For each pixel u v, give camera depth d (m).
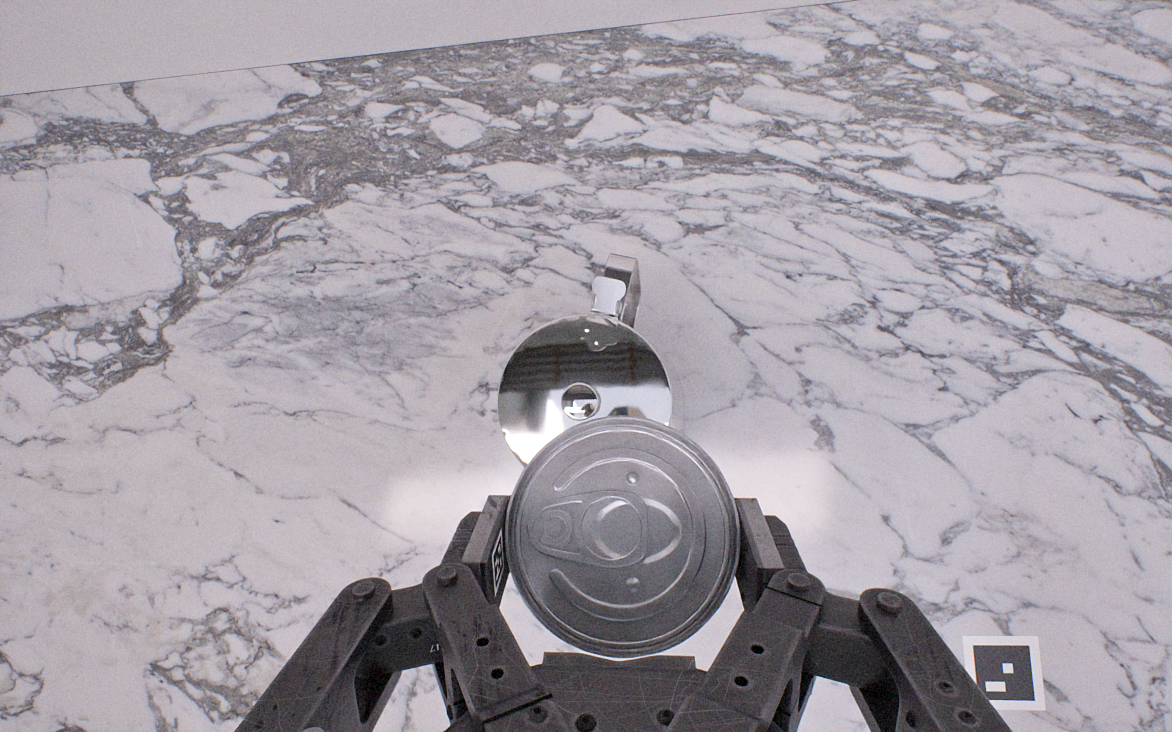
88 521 0.632
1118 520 0.511
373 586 0.145
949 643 0.519
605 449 0.189
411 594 0.152
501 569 0.174
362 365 0.609
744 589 0.169
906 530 0.531
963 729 0.106
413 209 0.616
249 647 0.598
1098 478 0.516
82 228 0.663
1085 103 0.544
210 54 0.627
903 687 0.119
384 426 0.600
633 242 0.585
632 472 0.186
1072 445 0.521
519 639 0.565
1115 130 0.538
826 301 0.557
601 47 0.606
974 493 0.527
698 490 0.182
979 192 0.548
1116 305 0.526
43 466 0.644
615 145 0.595
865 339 0.550
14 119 0.687
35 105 0.685
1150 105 0.536
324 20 0.580
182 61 0.638
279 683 0.120
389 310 0.610
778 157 0.574
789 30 0.583
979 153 0.551
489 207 0.606
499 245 0.601
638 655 0.163
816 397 0.551
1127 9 0.546
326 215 0.628
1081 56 0.547
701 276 0.573
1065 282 0.533
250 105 0.650
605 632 0.169
